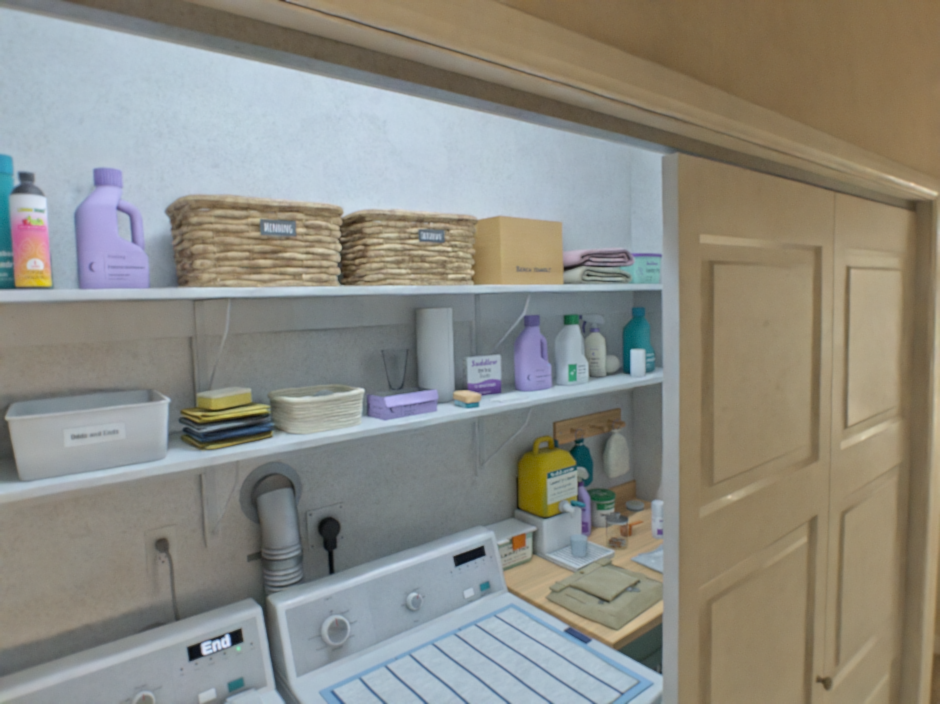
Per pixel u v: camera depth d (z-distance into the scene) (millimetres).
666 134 853
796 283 1147
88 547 1303
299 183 1577
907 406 1631
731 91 903
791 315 1138
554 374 2226
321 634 1414
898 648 1691
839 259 1275
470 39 571
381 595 1531
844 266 1317
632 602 1624
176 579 1422
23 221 996
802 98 1062
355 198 1682
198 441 1259
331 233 1358
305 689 1335
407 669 1391
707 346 958
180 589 1428
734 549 1029
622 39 733
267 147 1519
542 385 1907
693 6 829
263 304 1512
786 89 1021
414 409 1549
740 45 916
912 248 1604
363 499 1737
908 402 1636
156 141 1357
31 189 1003
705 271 946
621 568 1847
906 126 1445
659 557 1948
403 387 1809
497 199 2015
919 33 1493
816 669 1297
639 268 2186
